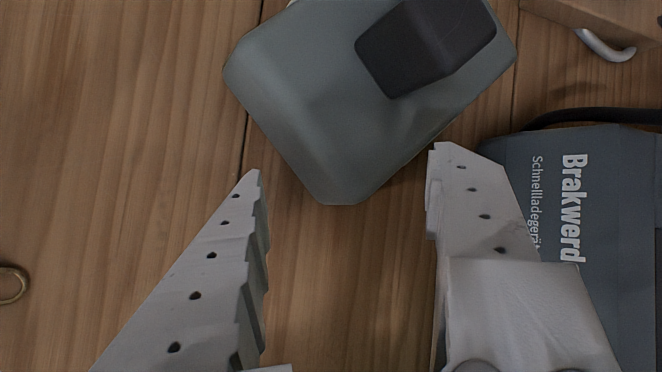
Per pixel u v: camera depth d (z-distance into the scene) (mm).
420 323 227
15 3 164
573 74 280
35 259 162
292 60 152
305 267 203
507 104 257
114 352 64
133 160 177
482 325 52
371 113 163
